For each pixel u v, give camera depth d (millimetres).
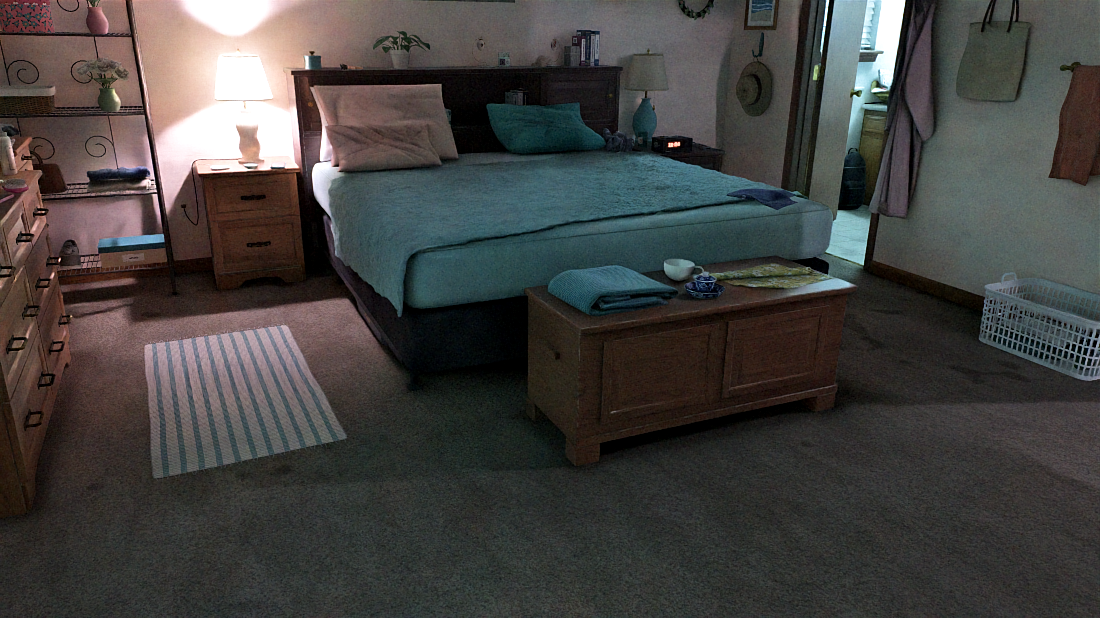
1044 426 2967
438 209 3242
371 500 2459
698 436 2859
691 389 2762
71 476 2585
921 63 4138
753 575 2143
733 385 2836
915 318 4040
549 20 5100
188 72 4369
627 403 2666
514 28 5023
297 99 4345
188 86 4389
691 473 2623
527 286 2949
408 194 3528
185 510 2407
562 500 2466
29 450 2463
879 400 3152
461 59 4947
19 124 4138
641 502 2461
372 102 4310
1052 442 2854
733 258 3302
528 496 2485
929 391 3235
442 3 4799
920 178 4395
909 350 3641
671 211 3281
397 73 4511
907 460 2720
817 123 5241
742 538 2295
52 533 2302
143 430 2872
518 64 5105
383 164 4063
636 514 2400
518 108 4776
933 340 3760
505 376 3329
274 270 4454
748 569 2166
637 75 5183
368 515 2385
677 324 2652
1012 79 3773
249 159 4399
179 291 4338
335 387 3216
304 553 2215
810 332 2908
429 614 1990
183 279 4538
